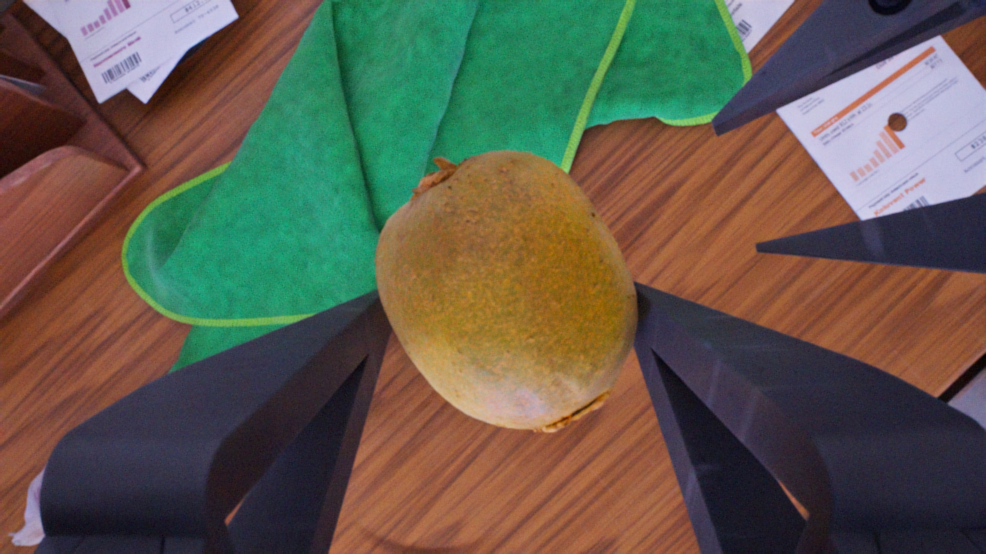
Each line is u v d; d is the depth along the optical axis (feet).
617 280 0.394
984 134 0.895
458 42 0.925
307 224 0.939
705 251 0.928
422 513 0.947
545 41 0.955
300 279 0.954
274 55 1.014
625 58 0.946
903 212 0.319
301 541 0.342
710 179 0.934
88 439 0.246
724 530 0.336
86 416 1.010
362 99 0.943
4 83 0.855
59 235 0.987
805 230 0.916
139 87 0.967
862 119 0.913
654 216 0.939
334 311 0.413
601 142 0.953
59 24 0.988
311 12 1.012
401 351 0.965
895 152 0.906
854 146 0.912
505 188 0.387
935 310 0.891
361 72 0.968
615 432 0.926
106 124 1.015
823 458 0.228
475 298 0.374
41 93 1.024
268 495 0.361
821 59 0.333
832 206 0.914
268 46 1.016
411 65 0.918
